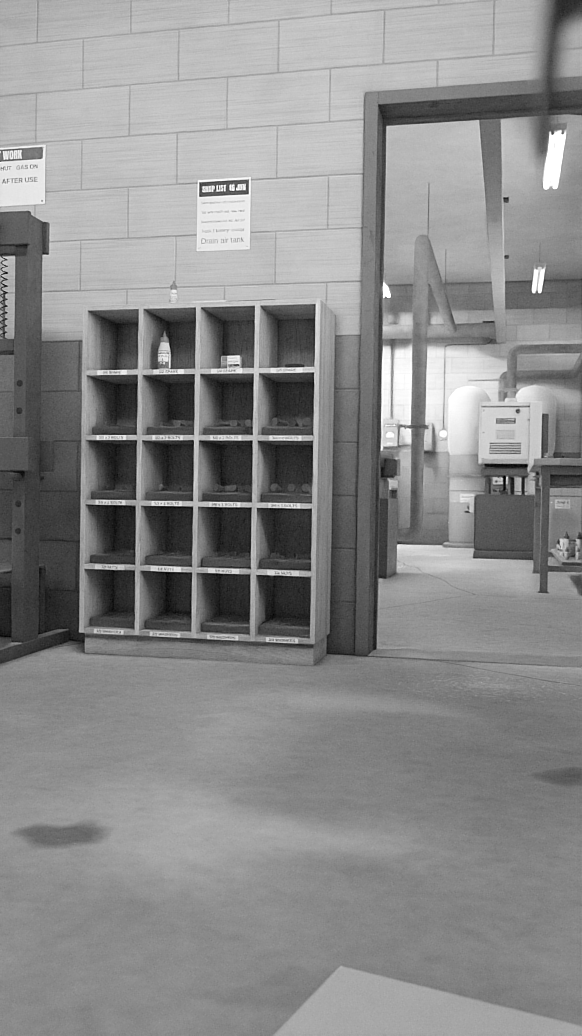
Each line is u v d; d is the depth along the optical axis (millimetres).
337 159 3726
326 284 3745
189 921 1384
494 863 1625
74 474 3991
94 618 3707
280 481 3787
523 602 5793
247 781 2070
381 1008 1146
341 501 3748
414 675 3343
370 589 3759
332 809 1893
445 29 3627
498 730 2564
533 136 7523
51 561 4021
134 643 3659
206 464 3654
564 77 3525
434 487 12783
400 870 1588
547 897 1488
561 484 6436
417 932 1361
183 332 3864
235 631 3582
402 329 12531
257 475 3516
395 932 1360
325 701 2894
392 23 3670
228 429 3574
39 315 3665
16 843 1680
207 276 3850
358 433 3728
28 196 4011
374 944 1322
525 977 1237
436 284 9549
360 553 3723
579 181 8564
